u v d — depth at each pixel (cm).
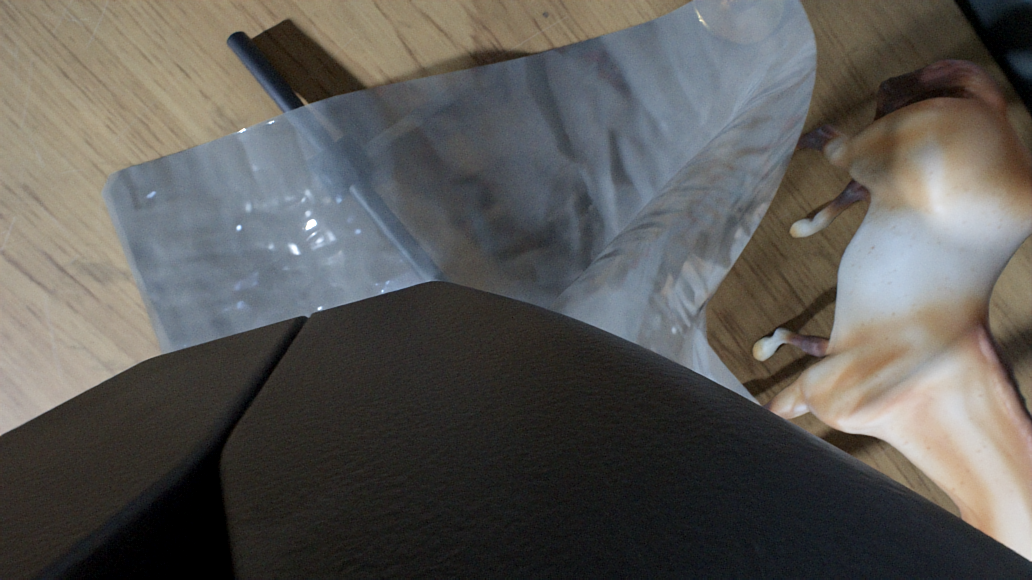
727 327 29.8
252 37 24.7
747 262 30.2
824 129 25.8
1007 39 35.2
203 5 24.3
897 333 19.0
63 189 22.9
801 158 31.2
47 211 22.7
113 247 23.2
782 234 30.7
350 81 25.6
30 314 22.5
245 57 23.7
